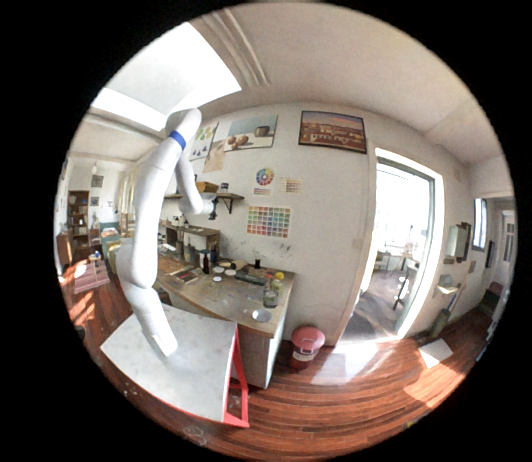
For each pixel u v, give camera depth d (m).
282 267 1.159
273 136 1.062
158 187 0.196
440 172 0.711
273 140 1.080
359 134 0.895
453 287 0.603
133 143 1.023
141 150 1.401
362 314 1.653
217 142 1.193
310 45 0.257
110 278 0.837
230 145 1.143
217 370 0.196
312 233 1.087
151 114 0.757
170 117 0.187
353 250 1.032
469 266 0.603
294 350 0.811
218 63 0.626
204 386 0.128
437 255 0.816
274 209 1.126
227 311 0.513
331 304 1.101
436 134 0.504
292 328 1.199
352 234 1.024
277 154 1.085
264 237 1.163
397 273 3.432
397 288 2.402
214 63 0.597
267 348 0.475
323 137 0.966
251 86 0.703
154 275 0.196
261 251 1.183
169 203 1.412
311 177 1.050
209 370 0.186
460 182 0.605
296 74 0.599
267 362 0.490
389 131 0.838
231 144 1.140
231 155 1.171
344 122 0.907
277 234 1.139
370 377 0.553
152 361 0.108
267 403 0.404
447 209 0.745
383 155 0.961
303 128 0.989
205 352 0.245
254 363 0.484
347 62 0.348
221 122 1.170
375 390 0.376
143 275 0.159
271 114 1.056
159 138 1.278
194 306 0.507
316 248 1.090
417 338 0.775
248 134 1.098
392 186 1.945
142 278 0.155
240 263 0.987
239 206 1.191
